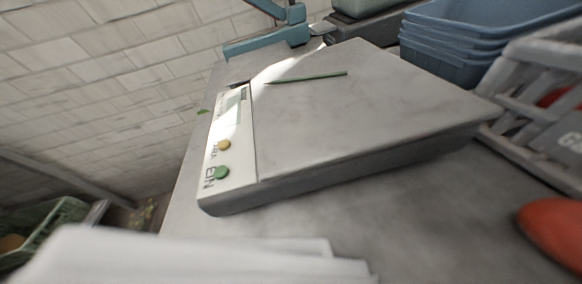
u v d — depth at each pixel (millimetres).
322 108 233
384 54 292
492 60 251
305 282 128
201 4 694
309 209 229
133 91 880
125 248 99
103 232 99
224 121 307
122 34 719
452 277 160
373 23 427
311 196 240
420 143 194
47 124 927
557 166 190
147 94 899
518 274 155
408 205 206
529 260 159
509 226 176
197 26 740
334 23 478
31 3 633
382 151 195
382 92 226
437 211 196
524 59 173
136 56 777
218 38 778
